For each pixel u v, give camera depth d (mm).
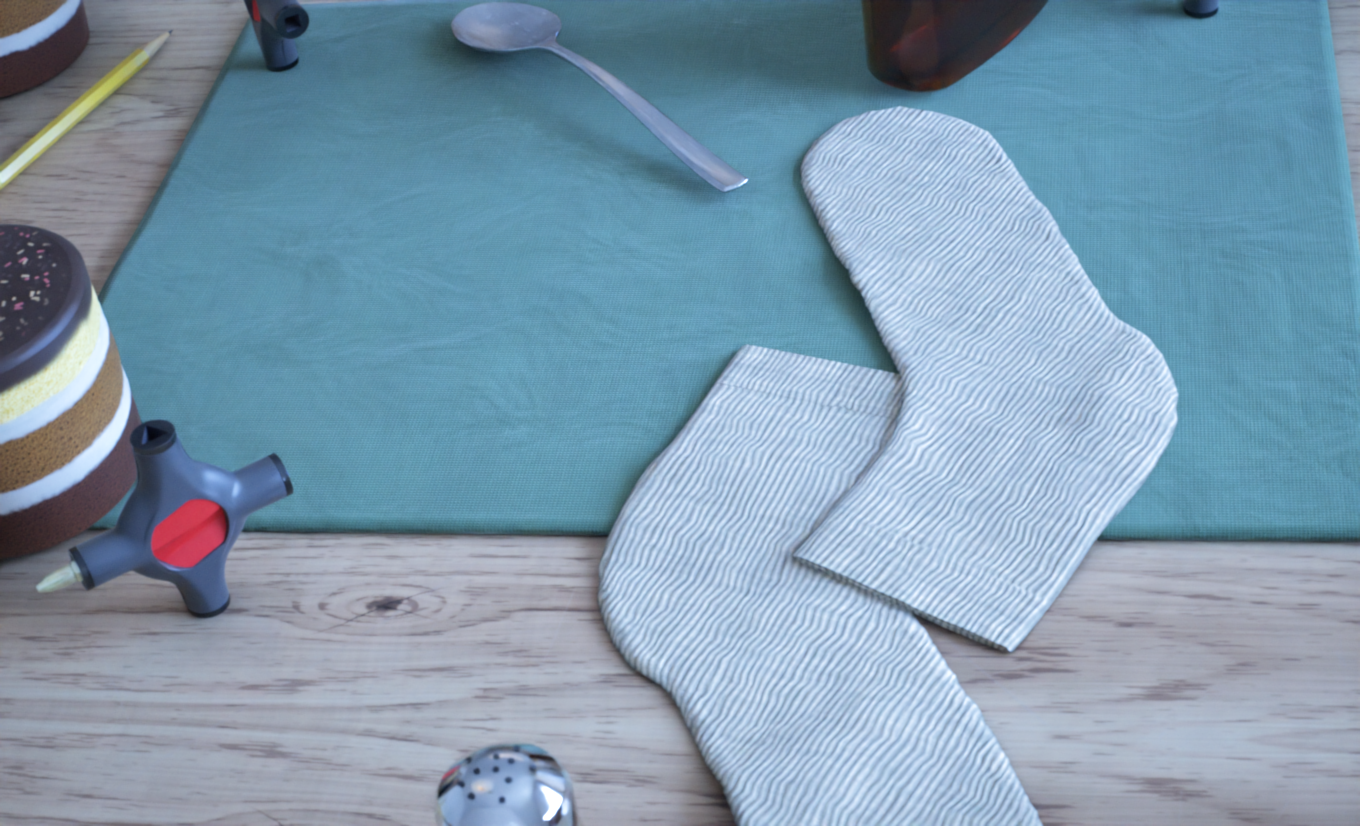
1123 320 811
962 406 780
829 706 692
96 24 1053
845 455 768
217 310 874
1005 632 707
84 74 1021
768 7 988
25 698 737
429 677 725
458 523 771
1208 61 923
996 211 860
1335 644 692
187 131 975
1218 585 716
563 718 706
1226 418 766
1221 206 852
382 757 702
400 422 813
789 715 692
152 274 893
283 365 846
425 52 993
